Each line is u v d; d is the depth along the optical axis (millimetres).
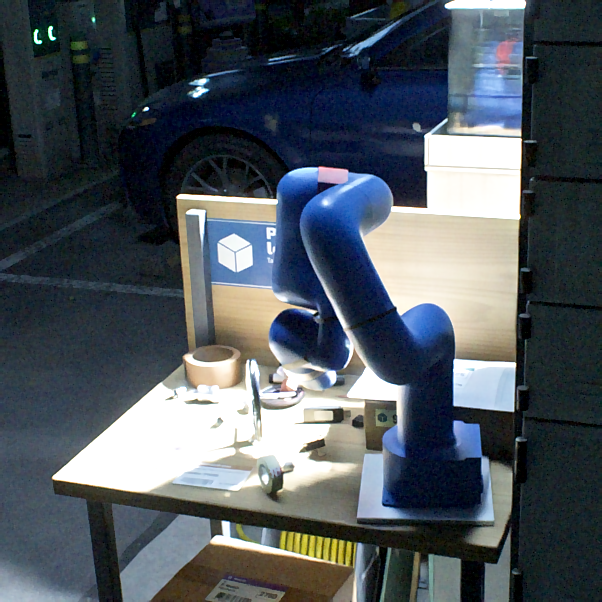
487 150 2178
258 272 2066
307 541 2687
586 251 1243
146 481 1727
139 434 1878
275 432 1869
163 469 1761
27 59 7130
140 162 5530
